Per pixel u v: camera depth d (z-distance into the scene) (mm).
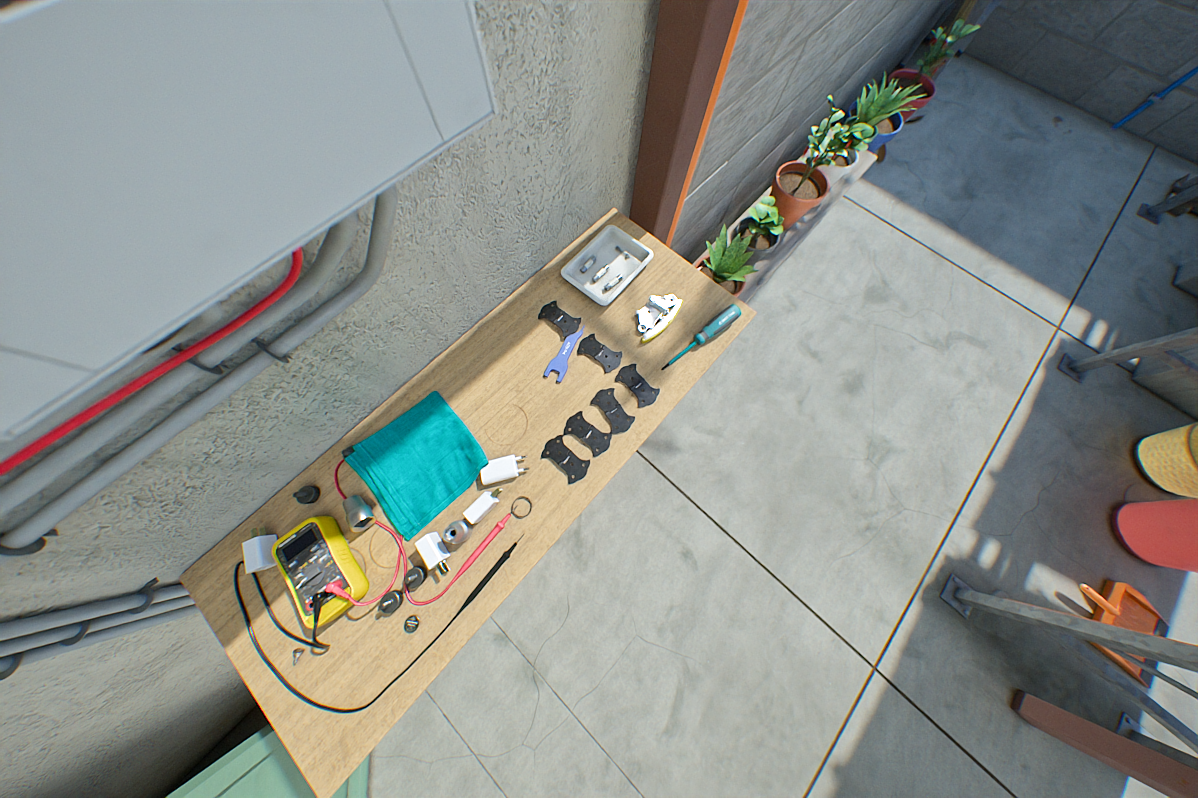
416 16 156
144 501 350
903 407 1381
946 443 1338
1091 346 1484
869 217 1688
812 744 1038
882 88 1548
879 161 1809
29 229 118
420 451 501
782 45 746
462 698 1058
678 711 1057
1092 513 1265
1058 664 1114
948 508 1261
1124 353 1293
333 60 146
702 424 1344
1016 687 1093
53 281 129
